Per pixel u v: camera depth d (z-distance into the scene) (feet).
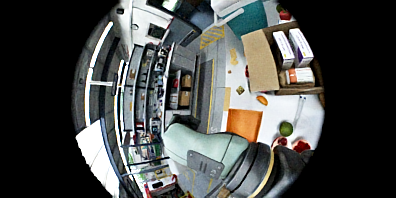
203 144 0.224
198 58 7.322
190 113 7.303
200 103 6.624
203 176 5.519
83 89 2.372
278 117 0.886
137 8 2.846
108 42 4.540
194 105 7.267
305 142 0.393
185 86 6.930
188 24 5.869
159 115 5.878
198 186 5.828
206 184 5.074
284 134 0.656
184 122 0.467
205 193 4.918
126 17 3.297
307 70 0.353
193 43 8.380
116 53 7.932
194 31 6.848
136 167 14.206
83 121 2.486
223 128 1.730
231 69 1.657
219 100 5.192
